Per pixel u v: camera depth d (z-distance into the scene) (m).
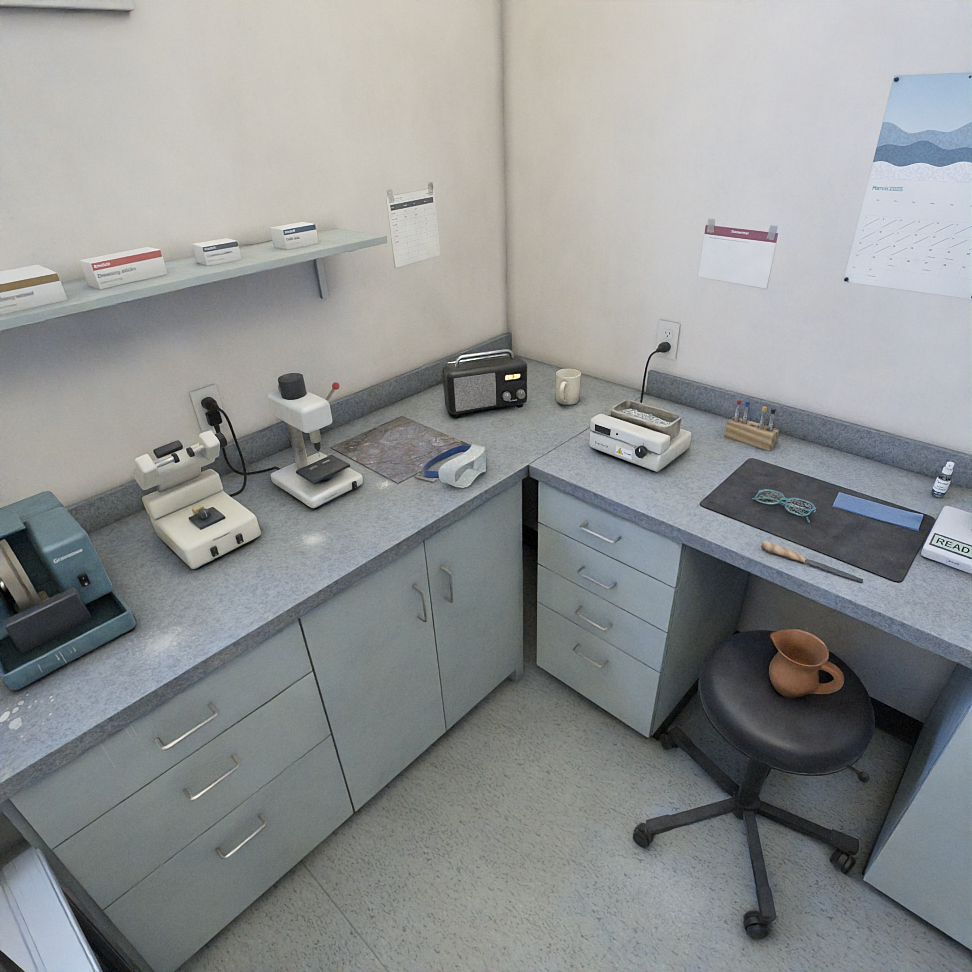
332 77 1.518
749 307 1.682
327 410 1.448
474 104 1.862
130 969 1.142
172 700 1.110
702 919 1.506
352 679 1.464
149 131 1.277
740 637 1.505
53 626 1.088
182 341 1.481
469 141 1.899
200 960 1.469
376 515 1.478
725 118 1.524
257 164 1.462
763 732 1.281
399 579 1.462
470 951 1.469
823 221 1.472
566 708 2.055
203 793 1.196
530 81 1.847
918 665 1.771
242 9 1.321
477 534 1.632
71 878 1.105
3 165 1.126
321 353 1.780
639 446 1.569
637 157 1.721
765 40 1.396
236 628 1.172
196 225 1.411
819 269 1.522
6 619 1.044
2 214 1.150
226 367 1.585
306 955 1.473
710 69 1.500
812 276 1.540
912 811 1.293
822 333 1.580
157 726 1.106
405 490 1.569
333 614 1.339
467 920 1.527
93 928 1.046
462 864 1.642
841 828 1.678
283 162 1.506
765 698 1.346
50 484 1.376
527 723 2.011
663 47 1.552
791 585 1.250
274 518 1.484
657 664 1.662
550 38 1.747
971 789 1.179
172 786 1.178
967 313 1.351
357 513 1.489
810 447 1.676
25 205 1.171
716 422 1.824
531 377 2.170
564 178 1.908
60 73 1.138
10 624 1.035
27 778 0.940
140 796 1.131
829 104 1.365
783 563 1.271
